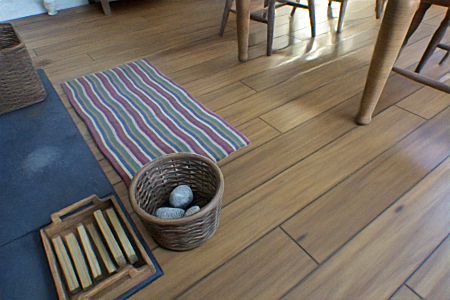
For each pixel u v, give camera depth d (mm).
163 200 880
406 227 796
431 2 908
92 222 822
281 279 703
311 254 748
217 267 732
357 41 1749
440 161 977
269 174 963
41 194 920
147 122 1200
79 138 1127
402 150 1024
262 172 971
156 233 724
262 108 1254
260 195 899
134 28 2074
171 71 1550
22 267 739
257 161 1011
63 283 687
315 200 876
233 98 1323
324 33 1866
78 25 2171
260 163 1004
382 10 2116
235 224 824
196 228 701
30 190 934
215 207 699
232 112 1240
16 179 974
